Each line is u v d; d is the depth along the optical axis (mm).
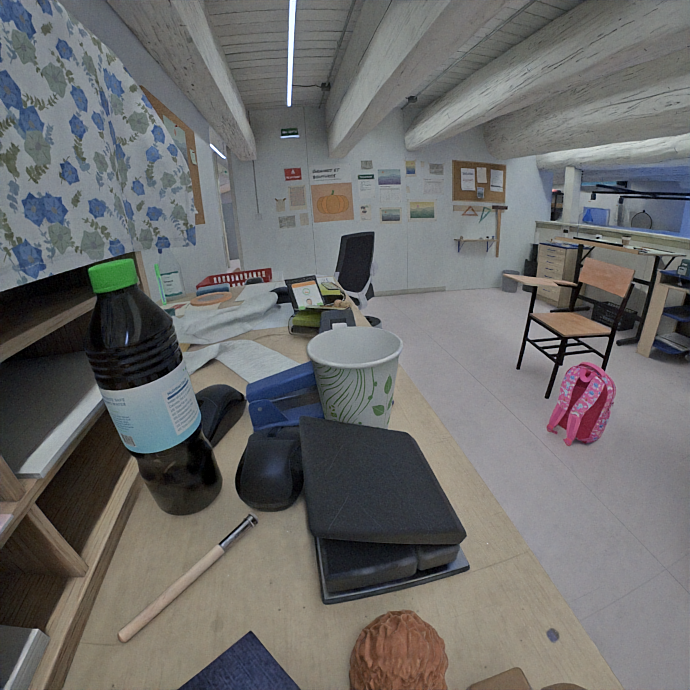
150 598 160
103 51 197
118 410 174
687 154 1830
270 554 197
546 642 123
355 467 186
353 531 141
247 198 3428
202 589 170
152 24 691
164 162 302
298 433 281
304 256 3818
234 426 341
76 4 449
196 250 1500
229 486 259
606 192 4885
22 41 114
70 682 106
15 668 91
